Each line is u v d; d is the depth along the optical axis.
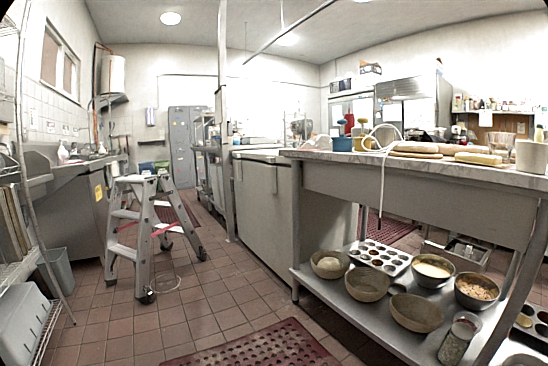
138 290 1.116
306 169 1.011
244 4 2.998
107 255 1.257
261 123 5.693
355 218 1.493
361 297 0.833
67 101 1.953
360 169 0.742
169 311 1.116
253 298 1.280
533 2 1.405
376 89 3.865
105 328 0.892
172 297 1.245
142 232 1.174
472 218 0.432
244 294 1.318
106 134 3.813
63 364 0.591
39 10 0.957
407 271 1.053
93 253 1.414
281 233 1.335
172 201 1.423
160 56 4.059
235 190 1.967
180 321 1.047
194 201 3.566
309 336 0.961
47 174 1.013
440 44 3.214
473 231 0.431
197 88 4.666
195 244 1.672
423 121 3.150
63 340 0.722
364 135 0.680
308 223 1.264
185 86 4.513
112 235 1.308
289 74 5.844
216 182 2.520
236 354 0.850
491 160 0.359
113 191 1.318
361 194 0.753
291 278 1.305
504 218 0.361
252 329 1.027
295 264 1.148
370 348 0.849
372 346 0.859
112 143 3.919
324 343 0.916
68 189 1.253
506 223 0.357
